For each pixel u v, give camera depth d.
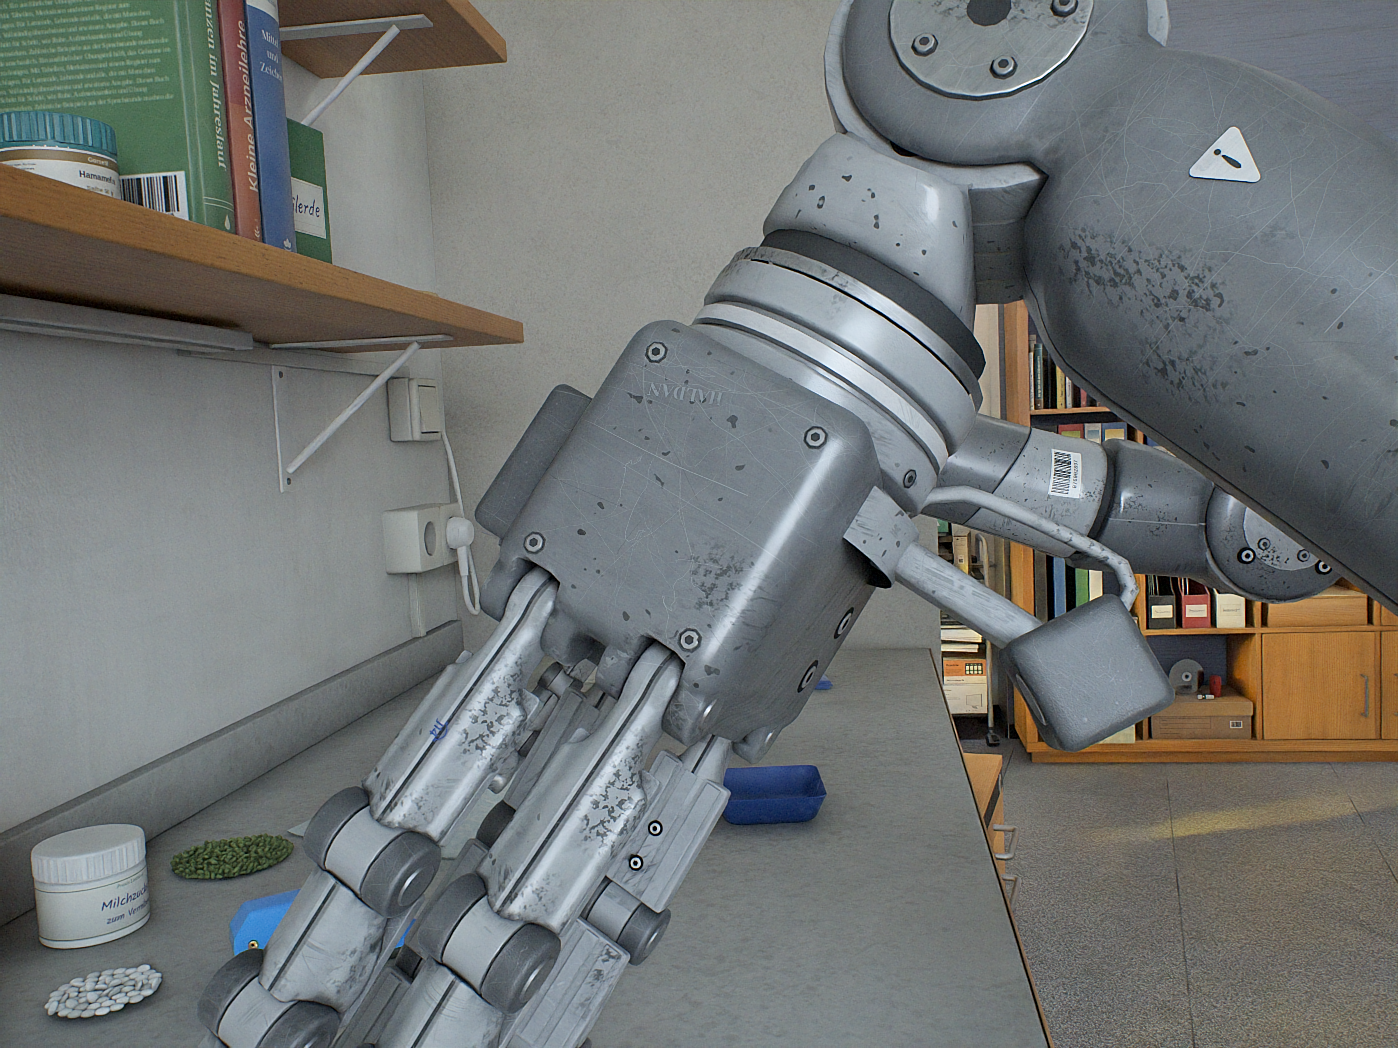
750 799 0.885
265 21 0.762
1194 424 0.223
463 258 1.518
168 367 0.933
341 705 1.173
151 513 0.904
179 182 0.690
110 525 0.855
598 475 0.215
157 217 0.584
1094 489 0.669
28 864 0.737
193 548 0.958
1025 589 3.955
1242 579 0.670
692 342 0.219
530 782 0.280
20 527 0.765
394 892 0.204
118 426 0.868
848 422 0.209
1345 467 0.205
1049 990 2.431
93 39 0.689
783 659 0.232
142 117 0.689
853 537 0.224
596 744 0.208
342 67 1.181
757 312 0.232
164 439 0.924
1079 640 0.223
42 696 0.780
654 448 0.214
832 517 0.209
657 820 0.269
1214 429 0.220
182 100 0.685
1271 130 0.210
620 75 1.471
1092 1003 2.371
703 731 0.214
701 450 0.212
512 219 1.505
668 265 1.483
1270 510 0.225
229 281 0.687
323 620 1.180
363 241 1.308
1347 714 3.853
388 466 1.353
